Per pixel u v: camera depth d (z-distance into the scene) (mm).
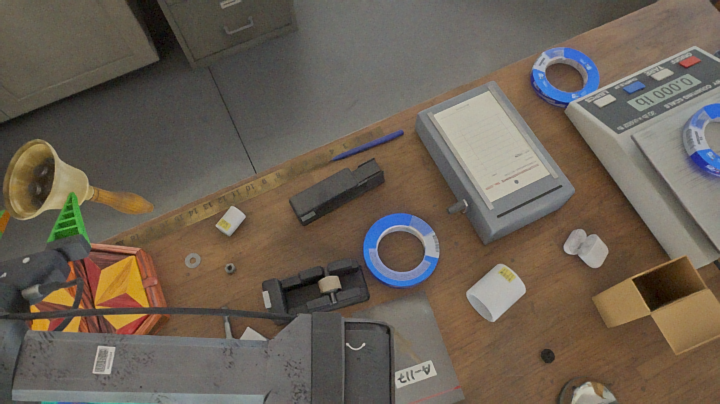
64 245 454
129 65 1950
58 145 1956
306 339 362
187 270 825
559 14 2159
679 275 717
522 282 759
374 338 384
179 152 1938
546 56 947
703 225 725
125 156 1935
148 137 1964
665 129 782
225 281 817
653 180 784
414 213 856
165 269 826
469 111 854
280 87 2040
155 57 1974
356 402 363
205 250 837
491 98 863
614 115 845
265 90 2035
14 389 304
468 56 2085
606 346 774
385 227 828
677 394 748
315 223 852
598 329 784
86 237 476
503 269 766
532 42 2107
